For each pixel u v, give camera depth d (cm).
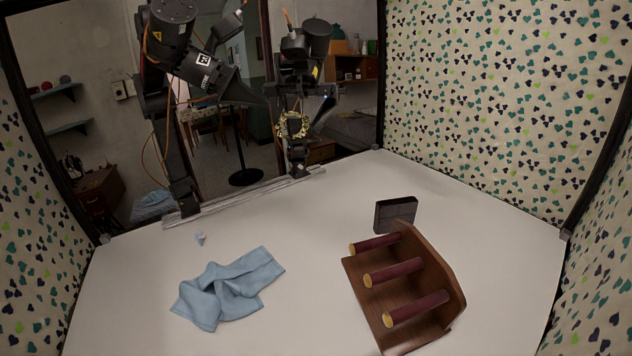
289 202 72.9
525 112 50.1
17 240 23.5
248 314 37.3
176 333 32.6
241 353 30.7
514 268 39.8
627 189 20.1
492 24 48.6
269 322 36.5
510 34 45.5
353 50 205.2
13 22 58.9
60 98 96.2
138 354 27.3
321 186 80.9
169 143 50.2
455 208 63.2
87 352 24.7
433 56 70.8
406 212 54.0
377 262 46.9
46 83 80.2
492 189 66.4
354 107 245.0
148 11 22.6
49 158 36.7
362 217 63.8
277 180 83.2
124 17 101.5
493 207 61.1
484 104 60.9
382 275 34.6
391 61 88.4
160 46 22.2
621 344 9.1
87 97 108.1
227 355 30.1
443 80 71.5
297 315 37.9
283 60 60.5
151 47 22.4
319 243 55.5
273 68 187.3
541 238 45.5
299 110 72.9
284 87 41.9
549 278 34.6
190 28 22.6
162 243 55.5
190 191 61.6
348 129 192.7
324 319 36.9
